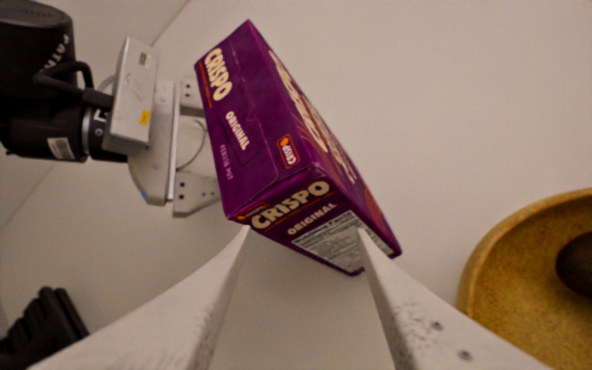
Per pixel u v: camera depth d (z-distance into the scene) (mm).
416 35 497
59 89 204
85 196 665
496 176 373
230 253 132
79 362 75
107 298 532
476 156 391
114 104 216
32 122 235
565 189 342
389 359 343
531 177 359
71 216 657
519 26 436
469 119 412
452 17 484
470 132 405
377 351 351
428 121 433
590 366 275
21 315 598
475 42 452
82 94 212
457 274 350
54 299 535
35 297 603
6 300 633
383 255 132
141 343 81
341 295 388
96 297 543
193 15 781
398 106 460
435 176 400
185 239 517
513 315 305
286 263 433
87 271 576
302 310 400
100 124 254
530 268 313
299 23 616
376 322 362
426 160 413
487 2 470
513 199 357
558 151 358
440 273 356
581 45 394
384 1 552
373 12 552
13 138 234
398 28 516
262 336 406
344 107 497
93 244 598
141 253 542
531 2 443
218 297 103
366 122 471
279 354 390
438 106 436
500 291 312
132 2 730
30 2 227
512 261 315
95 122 253
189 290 105
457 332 87
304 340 385
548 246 310
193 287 106
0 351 524
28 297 611
